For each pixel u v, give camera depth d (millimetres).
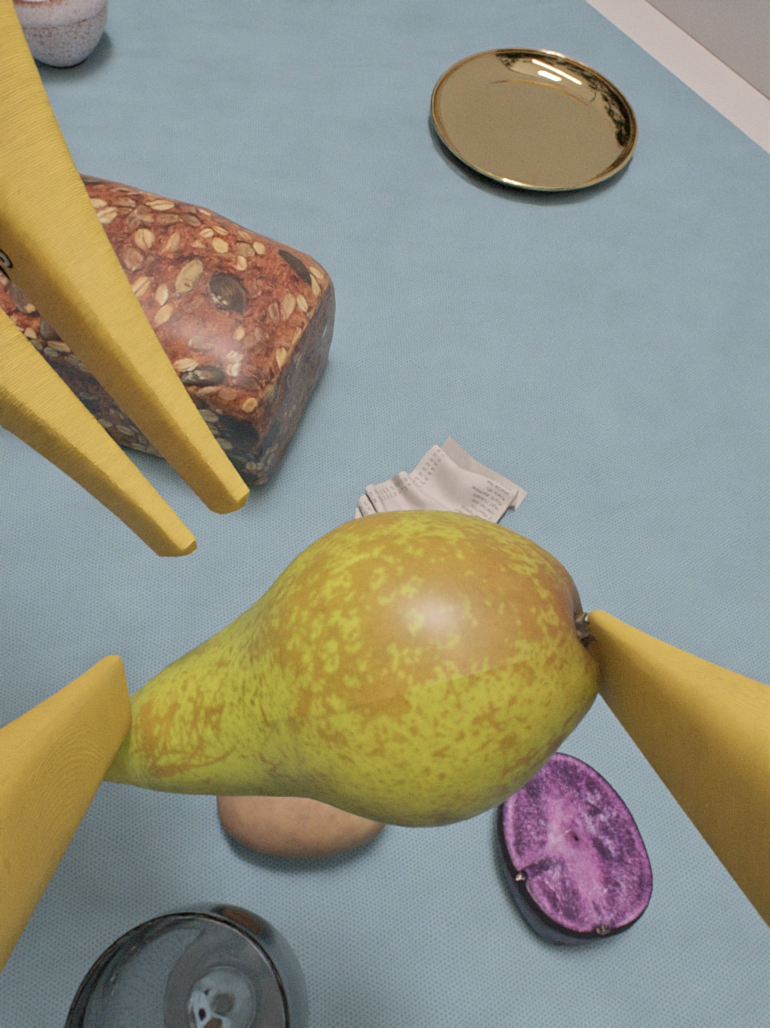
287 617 135
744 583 536
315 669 128
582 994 421
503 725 126
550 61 748
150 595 499
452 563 131
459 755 126
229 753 145
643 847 425
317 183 670
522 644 127
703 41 796
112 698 142
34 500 522
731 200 701
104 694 138
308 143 691
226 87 714
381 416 572
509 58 747
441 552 133
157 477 536
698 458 578
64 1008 400
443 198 674
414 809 132
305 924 425
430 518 143
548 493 555
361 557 134
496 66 746
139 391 133
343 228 650
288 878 434
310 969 416
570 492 557
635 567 535
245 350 448
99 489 133
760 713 98
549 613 131
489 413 581
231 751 144
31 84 123
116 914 420
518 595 130
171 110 695
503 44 774
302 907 429
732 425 593
